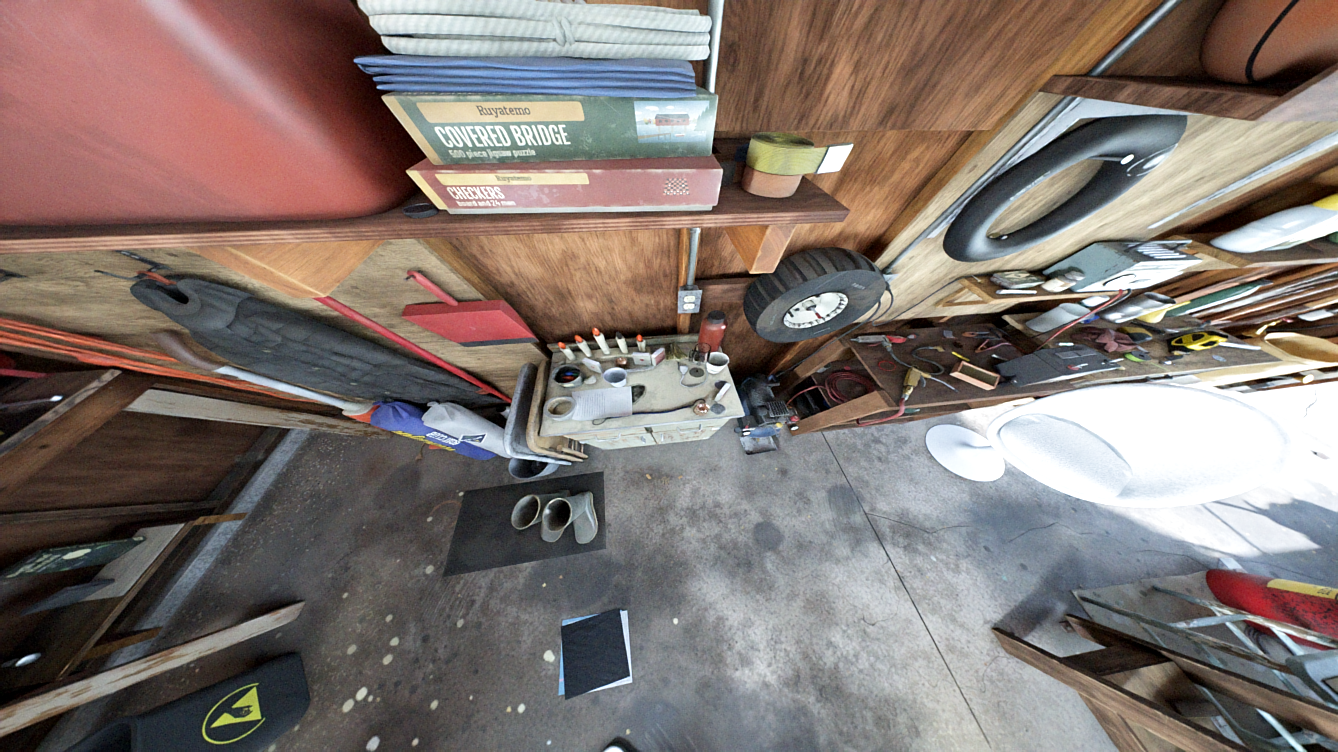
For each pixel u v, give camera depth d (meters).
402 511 1.293
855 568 1.182
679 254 0.689
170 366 0.798
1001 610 1.102
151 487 1.110
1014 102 0.404
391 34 0.190
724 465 1.455
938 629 1.064
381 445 1.494
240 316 0.551
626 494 1.356
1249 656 0.808
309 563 1.162
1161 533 1.285
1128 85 0.320
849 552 1.218
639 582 1.140
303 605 1.076
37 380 0.731
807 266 0.609
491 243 0.616
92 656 0.832
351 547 1.200
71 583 0.940
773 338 0.846
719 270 0.786
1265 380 1.773
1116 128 0.411
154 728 0.700
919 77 0.363
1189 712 0.781
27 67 0.146
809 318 0.815
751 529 1.269
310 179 0.213
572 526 1.261
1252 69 0.295
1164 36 0.406
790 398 1.593
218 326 0.542
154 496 1.113
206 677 0.956
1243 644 1.050
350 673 0.967
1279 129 0.488
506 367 1.062
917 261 0.730
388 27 0.183
